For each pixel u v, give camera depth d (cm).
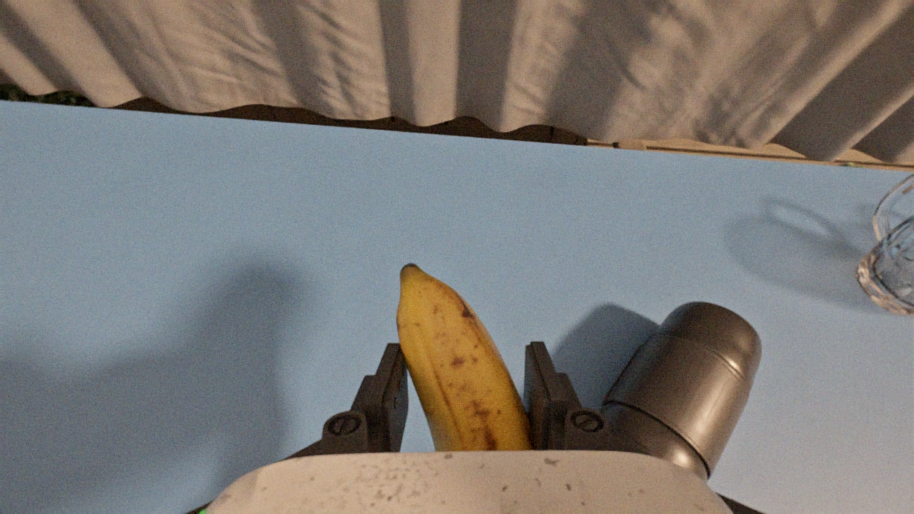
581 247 42.3
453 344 13.8
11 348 34.5
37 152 45.7
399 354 14.7
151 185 44.0
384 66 45.2
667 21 37.2
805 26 38.3
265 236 41.3
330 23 39.8
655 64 41.2
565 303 38.9
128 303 37.0
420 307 14.4
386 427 12.1
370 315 37.4
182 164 45.7
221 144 47.6
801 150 50.6
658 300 39.5
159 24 40.8
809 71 41.5
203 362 34.6
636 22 37.9
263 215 42.6
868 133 49.6
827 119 46.7
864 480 32.1
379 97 48.4
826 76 42.0
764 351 37.3
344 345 35.9
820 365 36.9
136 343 35.1
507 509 6.9
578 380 35.2
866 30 37.5
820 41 39.1
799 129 49.1
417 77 44.8
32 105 49.5
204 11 41.2
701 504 7.1
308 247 40.9
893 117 47.3
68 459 30.4
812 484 31.8
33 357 34.2
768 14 37.9
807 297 40.4
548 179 47.0
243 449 31.3
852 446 33.4
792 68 41.8
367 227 42.4
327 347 35.7
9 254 39.0
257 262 39.7
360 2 38.7
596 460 8.0
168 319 36.4
